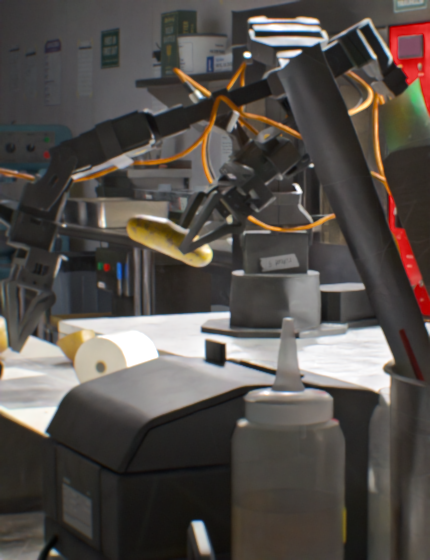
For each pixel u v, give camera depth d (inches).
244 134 70.16
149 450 40.41
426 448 31.50
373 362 74.42
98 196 278.15
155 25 278.68
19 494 52.90
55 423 45.03
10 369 79.87
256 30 80.80
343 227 35.53
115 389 44.23
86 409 43.74
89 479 41.86
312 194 142.83
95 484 41.45
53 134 305.18
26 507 51.61
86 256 254.72
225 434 41.40
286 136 85.16
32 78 343.07
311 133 36.25
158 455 40.54
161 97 255.61
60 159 65.70
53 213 65.95
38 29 339.06
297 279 85.26
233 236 158.16
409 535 32.12
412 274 127.93
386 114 39.59
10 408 68.11
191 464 40.99
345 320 88.74
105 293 257.42
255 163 69.86
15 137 301.61
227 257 179.22
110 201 231.39
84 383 45.76
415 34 126.64
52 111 331.05
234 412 41.49
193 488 40.87
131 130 65.21
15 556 45.26
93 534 41.73
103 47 302.42
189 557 31.27
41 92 337.63
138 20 285.99
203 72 242.28
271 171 70.09
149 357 72.73
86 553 42.31
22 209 65.86
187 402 41.13
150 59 281.03
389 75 67.21
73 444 43.19
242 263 156.41
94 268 256.03
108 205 225.16
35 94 341.24
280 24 82.68
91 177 68.29
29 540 47.20
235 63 156.91
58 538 44.45
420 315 34.01
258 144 71.08
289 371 37.82
